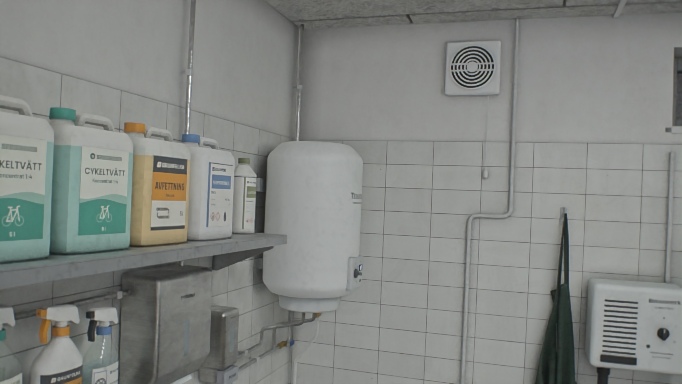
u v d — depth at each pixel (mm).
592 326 2017
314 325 2538
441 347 2363
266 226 2143
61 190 1066
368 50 2490
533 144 2264
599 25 2201
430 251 2384
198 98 1802
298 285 2034
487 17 2292
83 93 1319
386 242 2443
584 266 2198
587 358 2188
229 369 1850
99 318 1245
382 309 2443
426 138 2405
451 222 2359
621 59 2175
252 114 2161
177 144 1385
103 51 1387
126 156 1196
